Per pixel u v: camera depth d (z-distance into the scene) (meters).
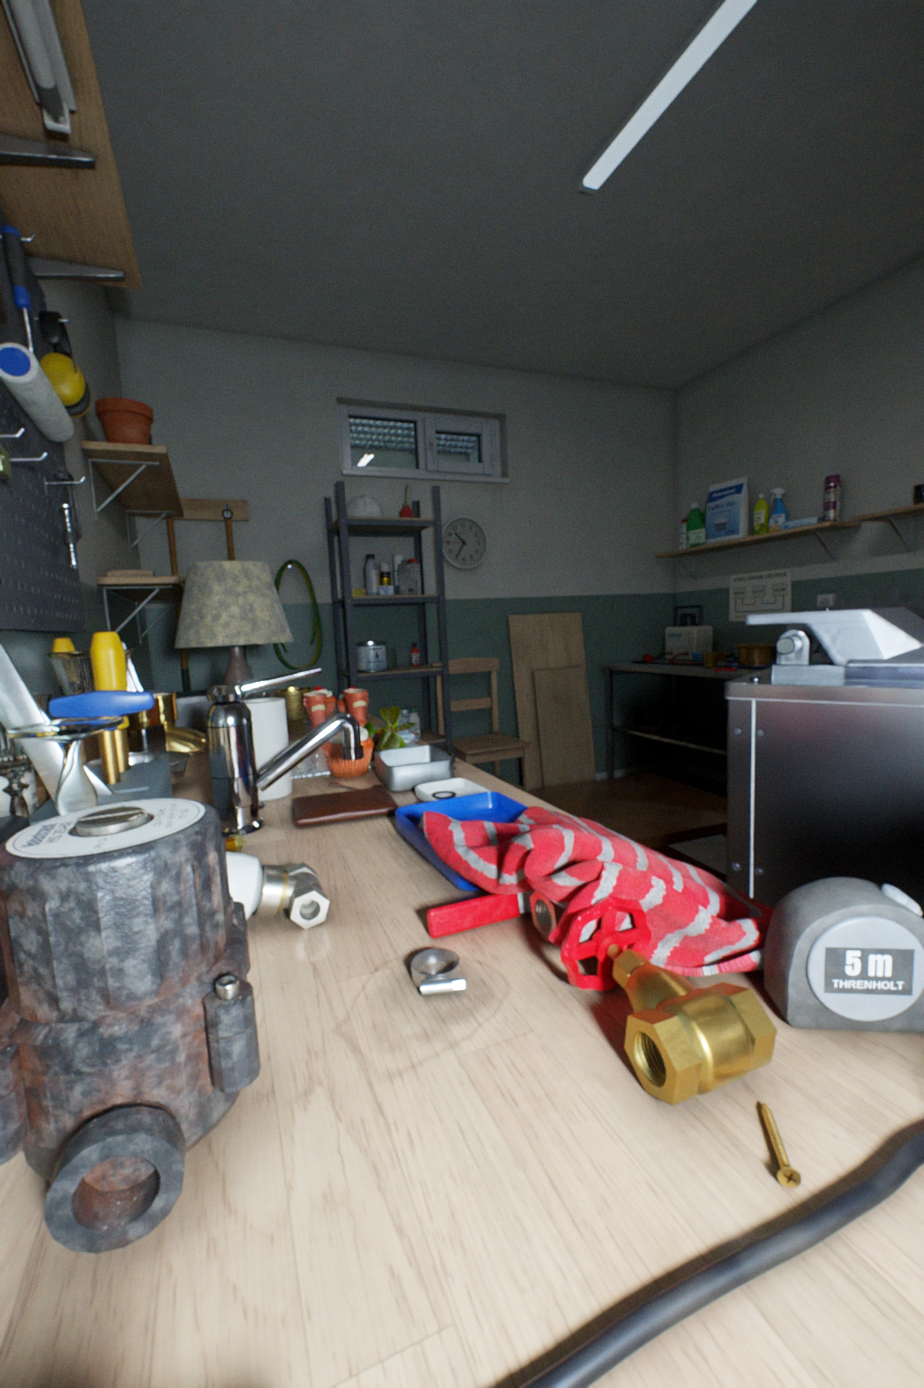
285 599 3.073
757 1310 0.175
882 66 1.619
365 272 2.435
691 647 3.662
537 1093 0.259
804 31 1.510
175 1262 0.196
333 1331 0.175
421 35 1.473
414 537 3.299
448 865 0.446
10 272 0.947
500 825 0.486
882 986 0.278
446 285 2.556
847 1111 0.242
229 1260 0.196
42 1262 0.198
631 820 1.878
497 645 3.561
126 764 0.623
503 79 1.603
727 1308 0.176
